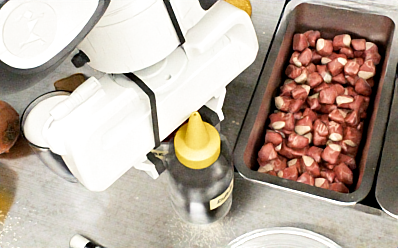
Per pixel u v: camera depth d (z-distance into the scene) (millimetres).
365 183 694
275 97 823
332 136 782
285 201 689
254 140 775
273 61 809
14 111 745
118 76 470
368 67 835
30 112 673
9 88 325
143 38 395
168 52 415
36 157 758
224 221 683
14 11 298
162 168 532
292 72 842
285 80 868
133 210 703
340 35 880
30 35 311
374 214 675
